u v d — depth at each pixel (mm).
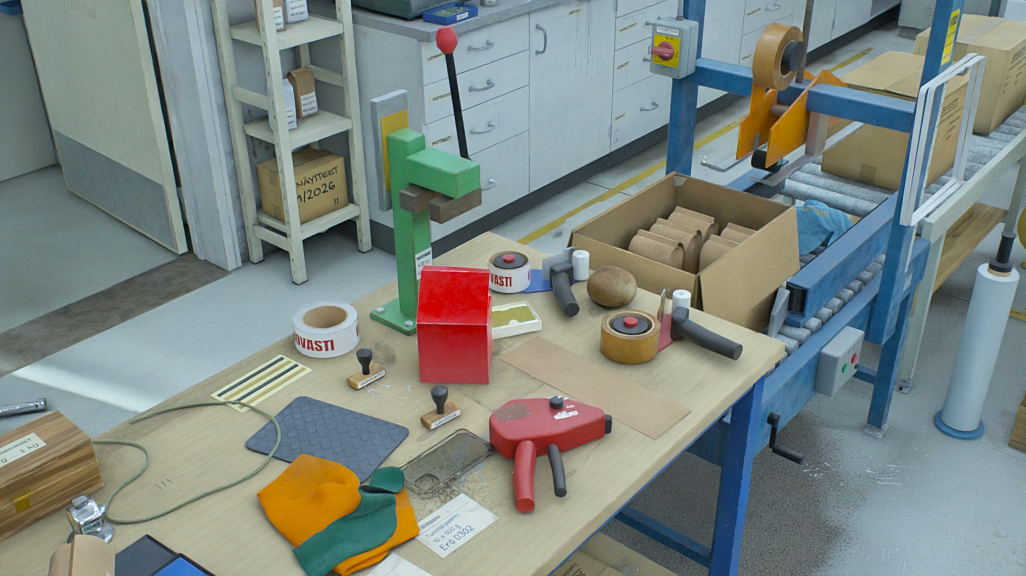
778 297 2196
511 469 1468
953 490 2699
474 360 1632
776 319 2155
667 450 1506
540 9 3789
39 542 1343
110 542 1342
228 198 3688
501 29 3651
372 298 1905
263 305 3576
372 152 3745
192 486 1440
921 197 2282
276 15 3360
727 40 5015
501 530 1358
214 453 1504
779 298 2193
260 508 1398
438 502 1407
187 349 3328
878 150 2895
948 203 2814
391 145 1672
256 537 1349
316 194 3692
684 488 2713
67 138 4226
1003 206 4261
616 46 4264
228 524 1371
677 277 1921
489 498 1414
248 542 1341
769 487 2714
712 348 1699
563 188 4417
